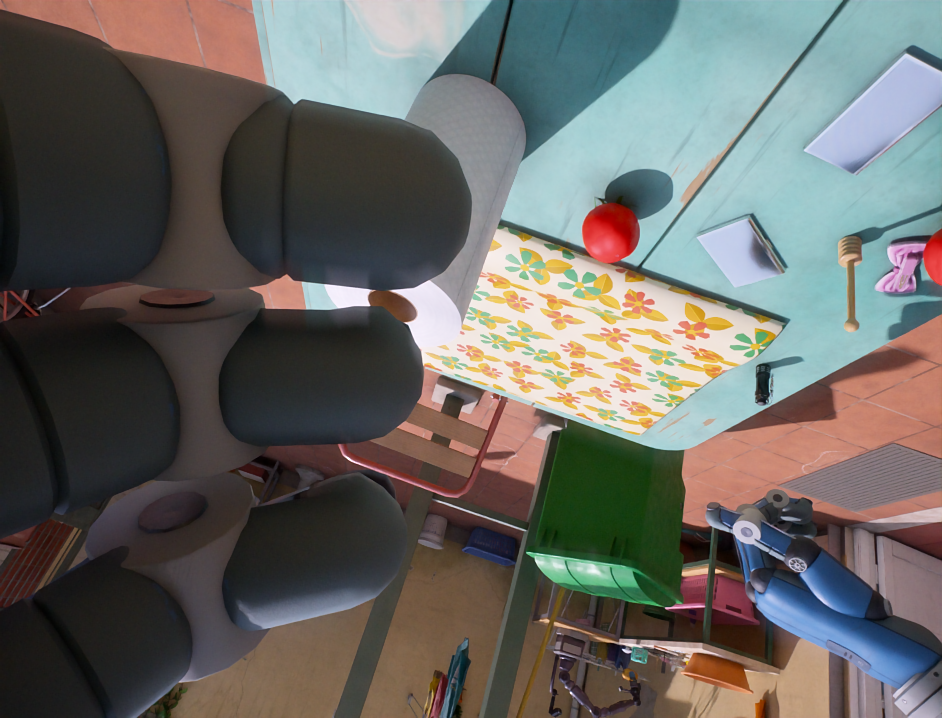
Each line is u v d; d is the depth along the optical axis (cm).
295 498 9.5
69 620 7.1
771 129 47.9
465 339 93.7
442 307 44.7
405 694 531.8
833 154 47.7
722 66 44.6
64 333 6.8
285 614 8.9
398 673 537.8
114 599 7.5
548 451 285.7
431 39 49.4
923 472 231.3
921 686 51.0
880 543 297.5
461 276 44.7
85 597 7.4
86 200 5.2
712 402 89.9
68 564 483.1
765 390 75.2
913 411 198.0
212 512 8.9
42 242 5.1
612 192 58.6
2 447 6.1
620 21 43.8
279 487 586.3
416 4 47.1
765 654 320.3
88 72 5.2
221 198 6.4
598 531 214.6
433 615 565.2
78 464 6.7
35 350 6.5
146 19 144.6
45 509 6.8
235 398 8.1
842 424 218.1
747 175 52.4
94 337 7.0
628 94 48.8
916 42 39.5
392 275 7.3
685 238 61.3
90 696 7.1
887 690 265.6
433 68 51.9
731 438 253.8
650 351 81.5
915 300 60.0
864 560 293.4
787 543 58.2
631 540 204.7
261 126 6.2
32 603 7.2
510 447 344.5
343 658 533.7
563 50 47.0
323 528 9.0
